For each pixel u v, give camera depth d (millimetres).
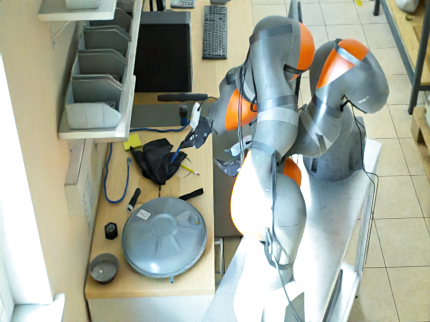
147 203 2421
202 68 3177
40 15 1718
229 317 2147
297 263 2302
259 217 1880
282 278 2005
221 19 3461
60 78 1970
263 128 1935
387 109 4242
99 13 1719
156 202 2422
